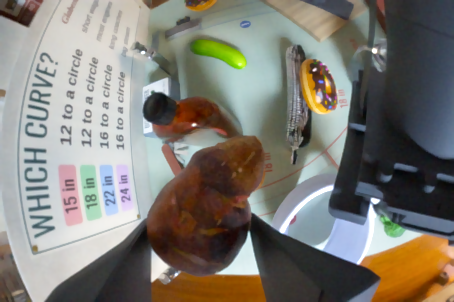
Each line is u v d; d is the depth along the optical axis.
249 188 0.082
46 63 0.156
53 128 0.181
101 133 0.282
